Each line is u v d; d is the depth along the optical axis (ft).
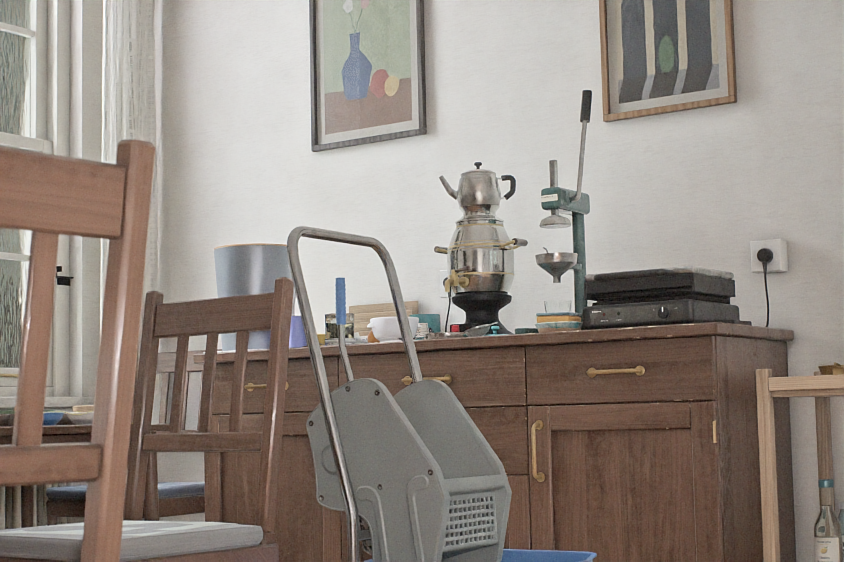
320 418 8.682
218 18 16.317
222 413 13.871
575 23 13.670
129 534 7.924
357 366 12.977
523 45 13.985
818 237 12.193
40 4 16.442
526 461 11.921
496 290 13.114
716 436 10.996
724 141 12.734
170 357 15.807
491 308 13.166
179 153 16.531
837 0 12.226
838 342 12.039
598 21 13.530
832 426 12.022
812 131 12.281
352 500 8.335
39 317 4.275
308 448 13.267
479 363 12.242
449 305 14.061
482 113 14.206
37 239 4.252
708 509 10.986
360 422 8.524
